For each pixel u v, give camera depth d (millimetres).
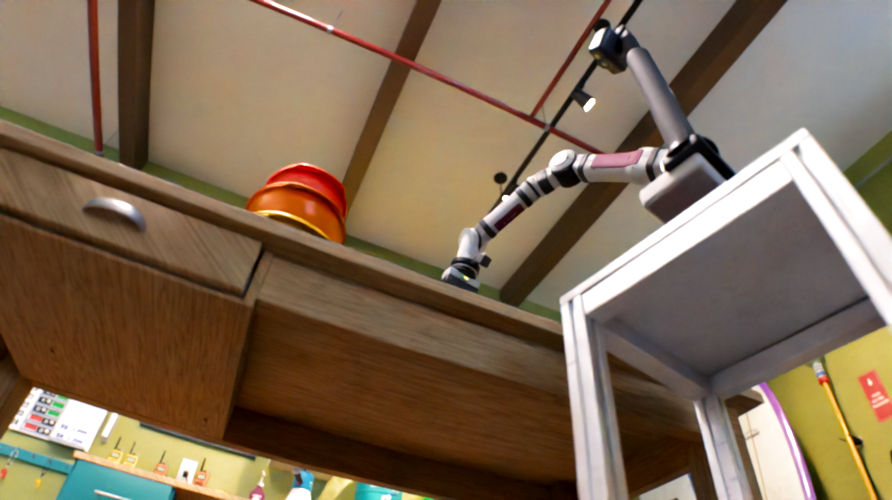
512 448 1177
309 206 936
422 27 2588
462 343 784
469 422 1089
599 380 614
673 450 1054
